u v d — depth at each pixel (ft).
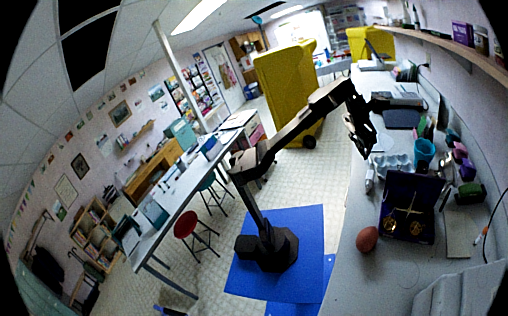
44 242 2.824
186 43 10.492
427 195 0.990
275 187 6.696
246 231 2.714
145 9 3.109
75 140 5.439
